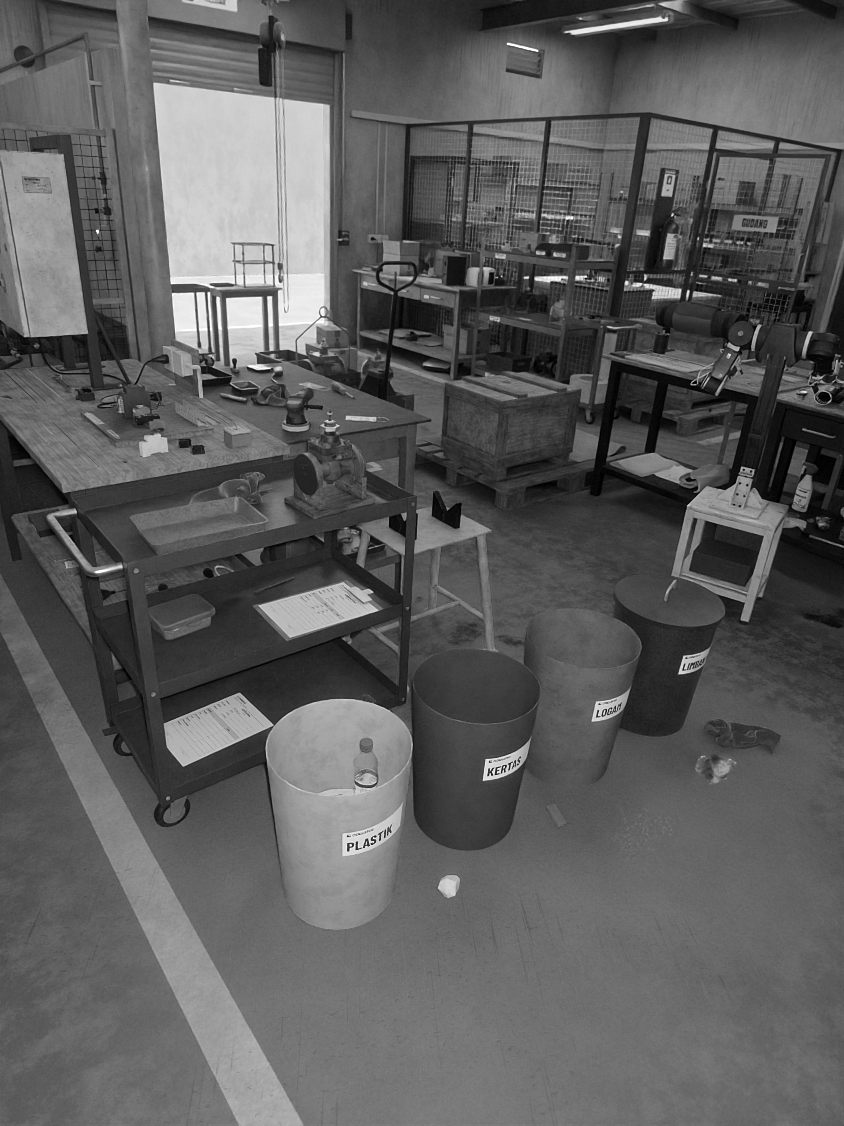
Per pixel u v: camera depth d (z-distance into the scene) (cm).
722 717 263.1
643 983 170.8
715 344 592.6
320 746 190.6
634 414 619.1
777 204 792.1
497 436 417.3
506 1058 154.1
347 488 214.3
